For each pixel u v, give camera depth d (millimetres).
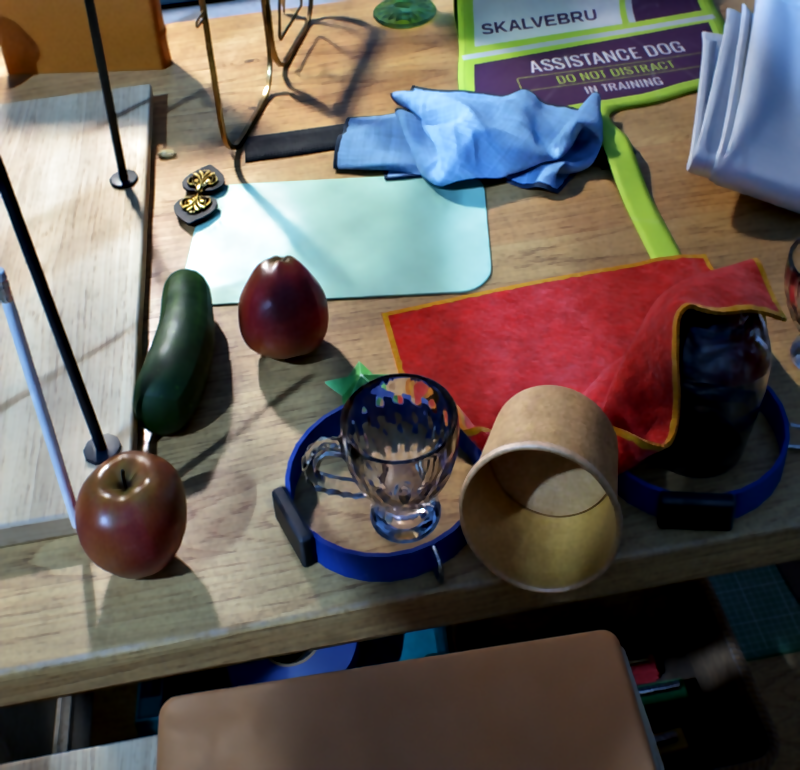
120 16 1151
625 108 1074
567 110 1068
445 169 969
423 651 1449
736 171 914
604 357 815
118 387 795
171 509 663
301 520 690
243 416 794
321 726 544
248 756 535
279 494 706
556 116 1057
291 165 1033
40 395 641
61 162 1022
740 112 944
